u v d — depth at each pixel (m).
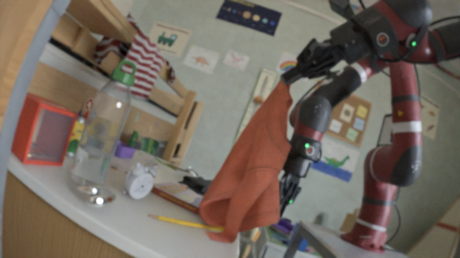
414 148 0.656
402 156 0.677
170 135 1.756
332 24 2.356
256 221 0.448
